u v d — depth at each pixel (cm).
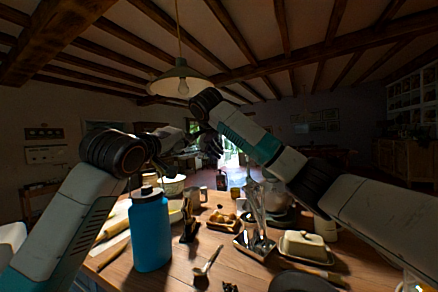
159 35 196.2
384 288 46.2
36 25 146.8
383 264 54.1
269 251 60.7
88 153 22.1
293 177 31.0
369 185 20.1
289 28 202.5
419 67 324.2
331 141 534.5
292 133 590.8
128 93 405.9
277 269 55.4
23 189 263.8
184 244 72.6
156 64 268.9
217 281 52.7
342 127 516.9
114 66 264.3
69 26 142.4
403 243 14.3
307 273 46.7
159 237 60.0
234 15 173.3
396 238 14.9
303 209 96.1
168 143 34.7
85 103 351.2
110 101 397.9
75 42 182.1
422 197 15.4
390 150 366.2
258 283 50.8
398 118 380.4
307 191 27.6
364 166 498.1
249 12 170.7
